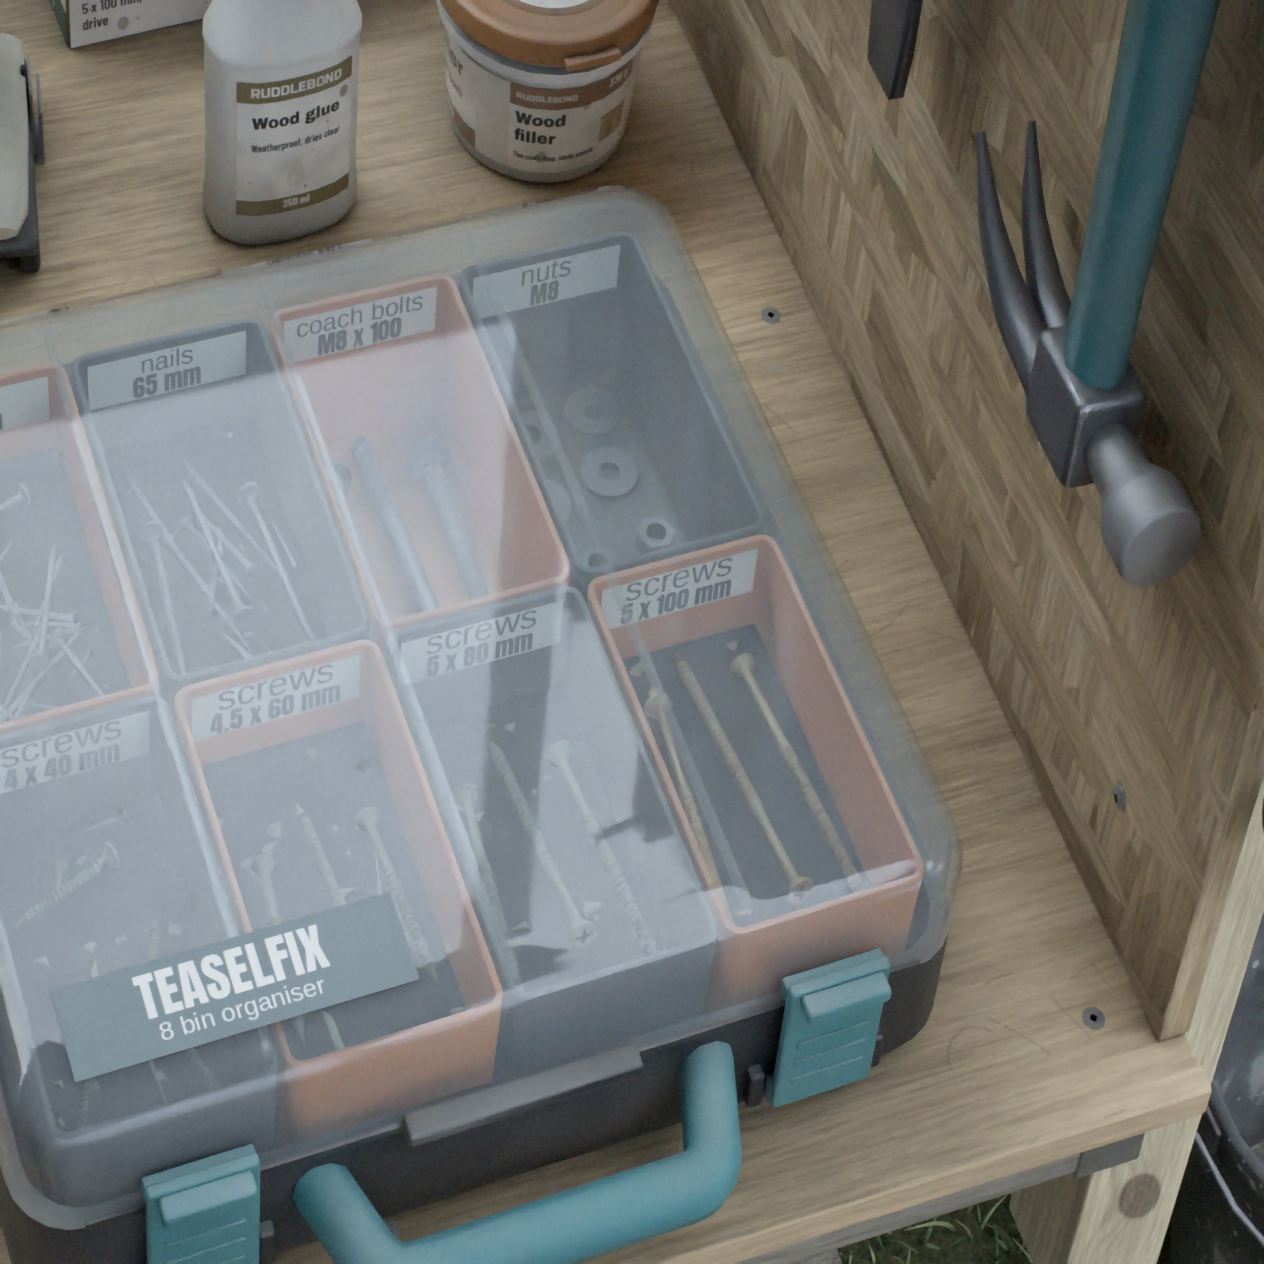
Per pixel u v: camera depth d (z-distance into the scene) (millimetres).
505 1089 1023
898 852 1051
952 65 1157
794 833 1118
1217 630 1034
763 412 1287
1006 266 1070
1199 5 935
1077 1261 1265
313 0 1252
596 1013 1043
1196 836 1071
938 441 1223
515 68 1307
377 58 1390
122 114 1354
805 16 1281
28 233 1279
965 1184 1094
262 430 1207
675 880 1073
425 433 1250
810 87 1288
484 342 1194
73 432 1132
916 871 1068
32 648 1130
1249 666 1018
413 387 1153
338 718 1120
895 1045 1098
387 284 1309
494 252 1326
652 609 1106
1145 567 1015
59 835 1091
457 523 1207
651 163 1367
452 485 1235
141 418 1132
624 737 1100
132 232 1313
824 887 1106
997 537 1185
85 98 1357
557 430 1257
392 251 1321
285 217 1307
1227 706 1036
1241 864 1132
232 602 1086
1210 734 1050
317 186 1305
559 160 1343
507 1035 1040
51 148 1337
